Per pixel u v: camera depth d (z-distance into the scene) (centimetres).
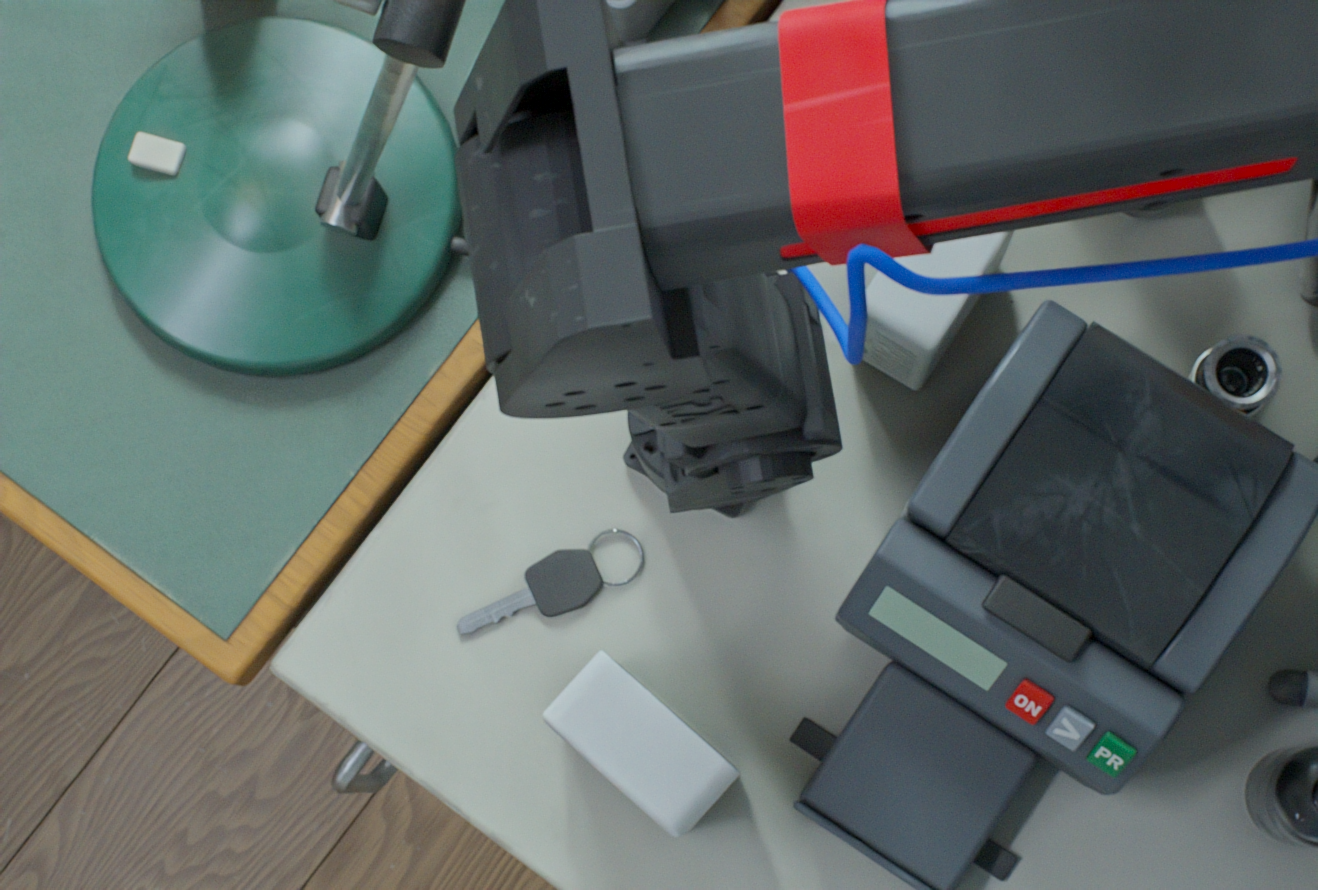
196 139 98.6
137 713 172.0
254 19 100.0
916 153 52.9
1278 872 94.2
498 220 59.9
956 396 97.7
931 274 89.3
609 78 53.4
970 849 92.6
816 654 96.4
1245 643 95.6
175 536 98.5
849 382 98.0
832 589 96.8
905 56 53.3
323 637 97.5
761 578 97.0
